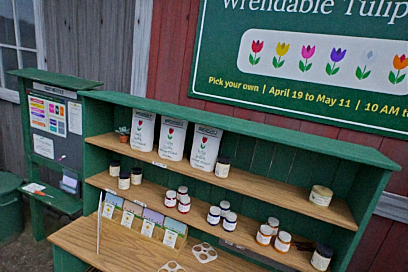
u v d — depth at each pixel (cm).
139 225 142.8
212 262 130.5
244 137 118.6
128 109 143.9
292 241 112.9
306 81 121.4
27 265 197.3
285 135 94.2
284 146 111.7
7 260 198.8
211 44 136.4
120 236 138.8
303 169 110.8
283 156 113.1
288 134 97.4
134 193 133.9
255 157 118.9
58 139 176.4
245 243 107.3
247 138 118.1
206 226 114.9
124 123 147.9
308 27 115.2
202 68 142.1
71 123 166.2
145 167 150.0
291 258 102.5
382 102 110.8
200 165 113.0
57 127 173.4
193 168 114.7
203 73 142.7
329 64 115.5
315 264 98.2
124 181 133.1
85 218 149.3
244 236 112.1
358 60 110.5
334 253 101.4
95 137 136.5
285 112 129.3
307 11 113.8
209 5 131.4
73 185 178.8
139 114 125.1
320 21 112.7
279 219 122.0
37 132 184.6
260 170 119.5
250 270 129.3
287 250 104.2
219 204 134.5
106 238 135.4
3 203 199.5
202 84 144.7
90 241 131.3
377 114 112.7
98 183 138.4
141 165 150.9
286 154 112.3
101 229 142.0
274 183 112.6
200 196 138.4
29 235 229.1
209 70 140.7
